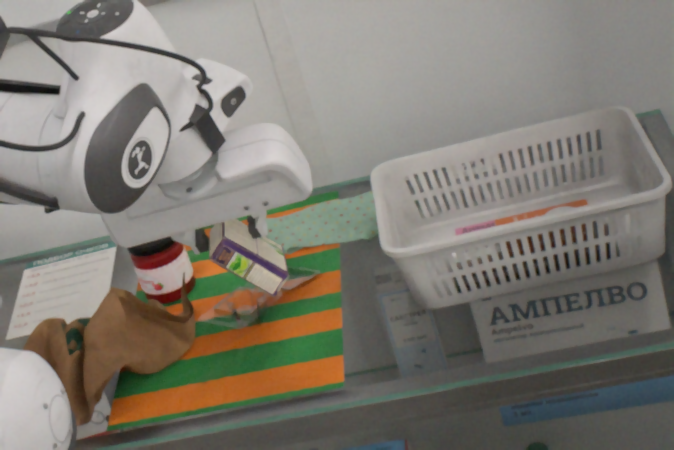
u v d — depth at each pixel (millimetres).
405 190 1551
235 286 1590
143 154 1096
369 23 1640
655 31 1594
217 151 1242
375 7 1630
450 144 1694
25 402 884
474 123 1677
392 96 1677
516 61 1635
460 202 1545
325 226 1639
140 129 1088
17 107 1128
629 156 1480
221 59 1688
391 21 1635
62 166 1080
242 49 1679
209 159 1249
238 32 1670
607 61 1618
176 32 1681
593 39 1609
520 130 1510
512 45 1627
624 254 1362
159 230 1288
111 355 1431
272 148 1217
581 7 1594
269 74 1688
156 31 1127
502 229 1348
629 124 1457
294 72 1680
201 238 1319
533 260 1387
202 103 1192
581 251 1363
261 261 1269
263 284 1272
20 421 877
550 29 1611
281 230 1655
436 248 1365
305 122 1707
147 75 1118
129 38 1098
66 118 1088
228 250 1268
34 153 1096
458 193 1542
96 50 1092
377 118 1693
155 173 1109
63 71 1106
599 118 1492
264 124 1238
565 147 1507
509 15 1611
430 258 1380
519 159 1519
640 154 1422
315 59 1671
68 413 917
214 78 1224
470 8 1614
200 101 1187
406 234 1556
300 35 1660
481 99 1662
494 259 1375
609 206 1325
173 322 1468
